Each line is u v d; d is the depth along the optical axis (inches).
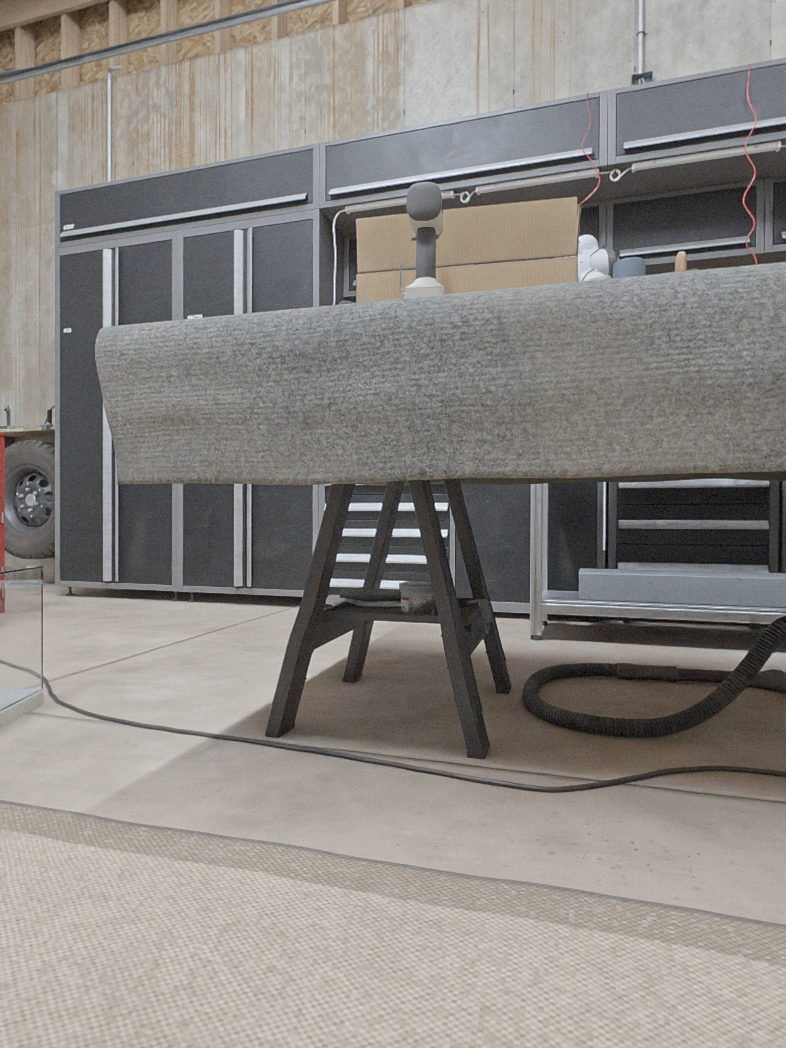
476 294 38.09
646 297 34.69
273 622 111.72
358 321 39.58
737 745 52.13
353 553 124.86
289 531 128.90
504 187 116.68
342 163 125.02
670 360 34.16
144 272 138.71
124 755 49.56
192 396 42.89
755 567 103.76
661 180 115.79
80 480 144.10
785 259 118.07
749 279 33.70
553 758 49.20
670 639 97.26
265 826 38.29
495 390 36.86
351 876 32.59
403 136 121.34
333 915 29.40
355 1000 24.24
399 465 39.01
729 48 126.01
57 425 145.83
